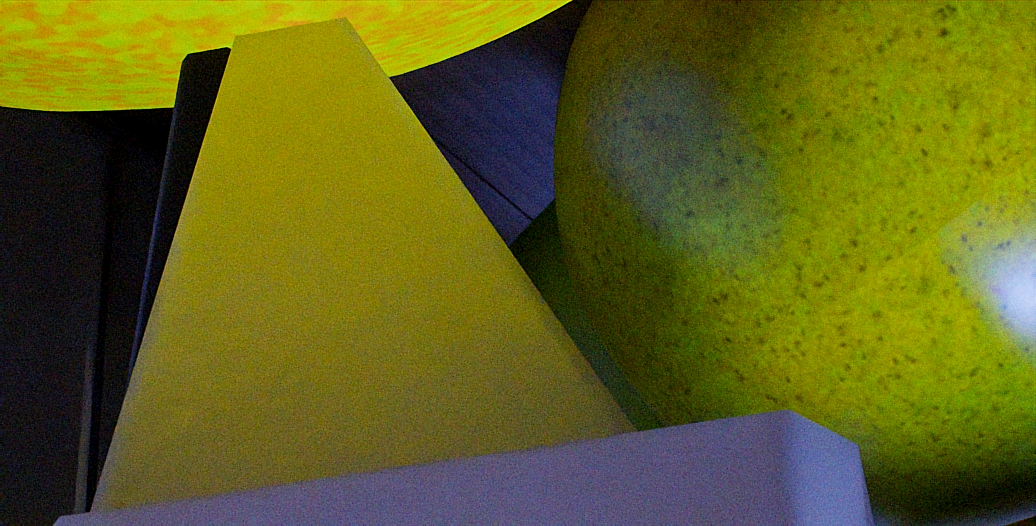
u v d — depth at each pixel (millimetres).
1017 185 248
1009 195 248
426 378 76
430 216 84
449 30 146
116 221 376
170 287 83
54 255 355
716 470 66
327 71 94
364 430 75
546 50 349
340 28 96
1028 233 249
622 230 263
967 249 248
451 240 82
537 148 387
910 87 249
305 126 90
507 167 396
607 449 68
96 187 367
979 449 258
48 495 350
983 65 249
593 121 267
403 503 68
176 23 136
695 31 258
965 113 249
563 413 73
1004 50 250
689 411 268
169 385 79
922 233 247
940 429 255
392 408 75
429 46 149
